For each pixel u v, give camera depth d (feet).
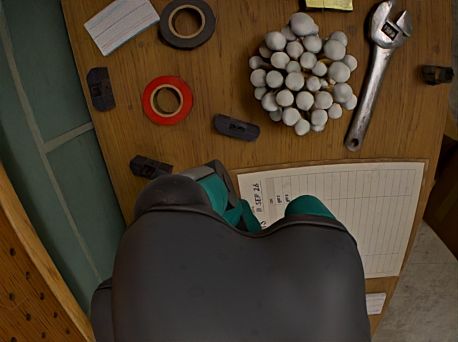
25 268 0.648
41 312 0.708
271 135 1.013
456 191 1.445
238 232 0.230
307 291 0.200
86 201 1.065
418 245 4.340
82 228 1.044
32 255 0.666
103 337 0.291
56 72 0.755
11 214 0.579
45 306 0.727
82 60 0.826
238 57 0.805
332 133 0.962
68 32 0.730
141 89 0.922
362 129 0.899
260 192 1.190
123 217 1.409
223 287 0.191
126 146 1.107
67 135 0.901
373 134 0.924
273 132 1.003
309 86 0.674
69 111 0.880
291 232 0.212
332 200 1.162
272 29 0.709
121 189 1.266
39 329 0.696
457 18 1.515
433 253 4.388
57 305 0.782
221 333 0.181
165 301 0.184
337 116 0.757
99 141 1.094
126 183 1.241
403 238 1.229
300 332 0.202
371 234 1.250
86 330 0.920
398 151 0.946
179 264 0.193
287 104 0.728
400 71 0.707
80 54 0.806
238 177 1.152
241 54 0.796
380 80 0.738
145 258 0.197
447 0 0.401
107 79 0.857
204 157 1.118
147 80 0.894
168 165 1.123
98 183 1.149
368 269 1.408
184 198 0.232
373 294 1.544
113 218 1.302
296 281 0.203
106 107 0.885
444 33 0.515
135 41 0.778
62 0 0.617
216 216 0.224
